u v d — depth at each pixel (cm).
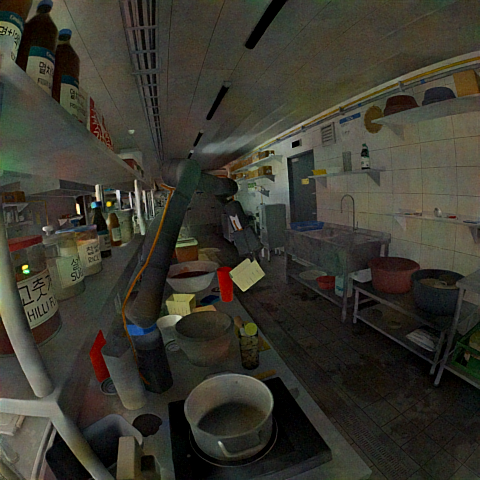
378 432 114.7
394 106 181.8
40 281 26.5
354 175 303.1
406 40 127.4
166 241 67.0
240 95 264.7
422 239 215.1
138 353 67.1
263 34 138.9
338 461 41.4
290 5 109.3
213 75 207.1
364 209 295.3
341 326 247.8
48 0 24.4
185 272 179.8
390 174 244.4
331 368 185.7
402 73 185.0
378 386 154.1
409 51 142.1
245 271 107.7
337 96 269.4
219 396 56.7
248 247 105.5
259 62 187.1
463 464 64.4
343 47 155.7
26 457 34.2
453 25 86.6
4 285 14.8
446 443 85.9
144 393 65.1
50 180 395.3
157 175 1057.0
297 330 252.2
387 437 108.7
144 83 182.3
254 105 303.2
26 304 23.7
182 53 160.6
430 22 95.0
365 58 169.0
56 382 19.1
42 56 27.0
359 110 268.1
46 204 494.2
